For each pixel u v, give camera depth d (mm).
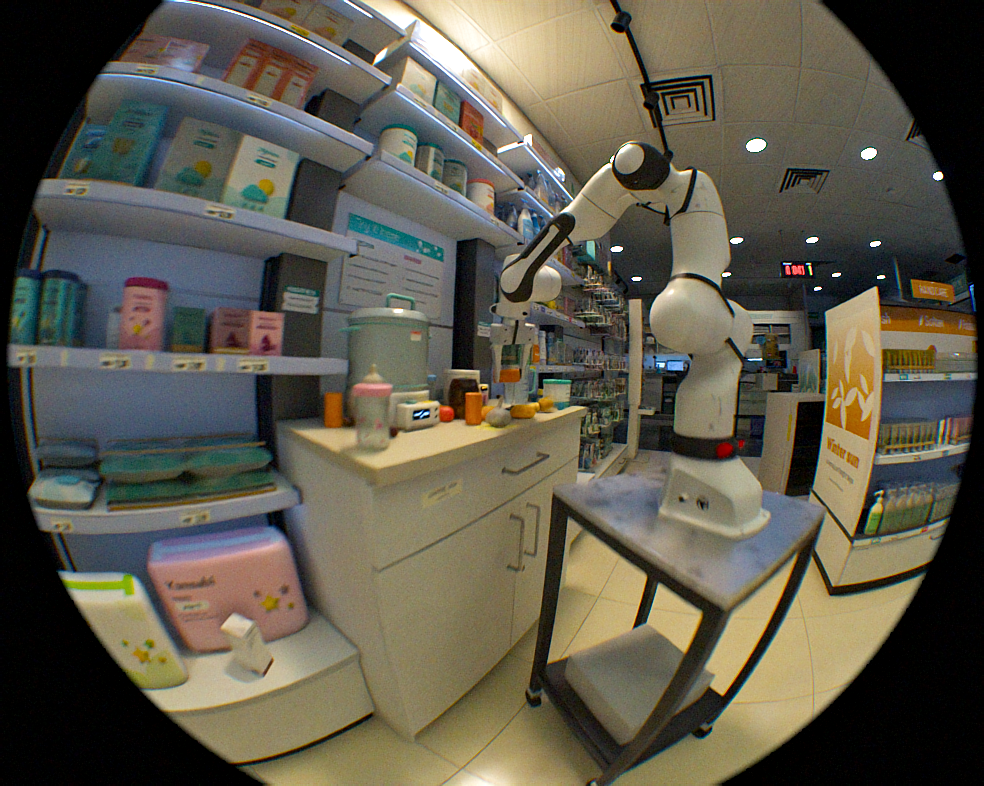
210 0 192
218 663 295
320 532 546
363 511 450
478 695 657
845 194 1735
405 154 831
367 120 880
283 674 354
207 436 542
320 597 583
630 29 1074
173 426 520
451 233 1297
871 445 682
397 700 437
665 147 2076
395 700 442
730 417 449
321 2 495
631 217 3576
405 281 1146
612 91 1632
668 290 466
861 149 1058
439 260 1291
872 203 1576
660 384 6741
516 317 899
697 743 296
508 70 1548
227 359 467
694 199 464
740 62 1018
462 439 635
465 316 1370
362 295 995
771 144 1642
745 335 469
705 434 453
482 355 1381
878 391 676
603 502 551
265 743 209
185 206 367
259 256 685
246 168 477
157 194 314
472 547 643
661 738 295
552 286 817
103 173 208
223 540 463
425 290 1232
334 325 921
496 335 909
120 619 135
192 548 392
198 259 566
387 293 1080
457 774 330
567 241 698
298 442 588
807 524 319
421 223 1190
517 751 424
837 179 1606
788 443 1744
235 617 366
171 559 330
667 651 527
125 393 416
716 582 266
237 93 385
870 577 487
